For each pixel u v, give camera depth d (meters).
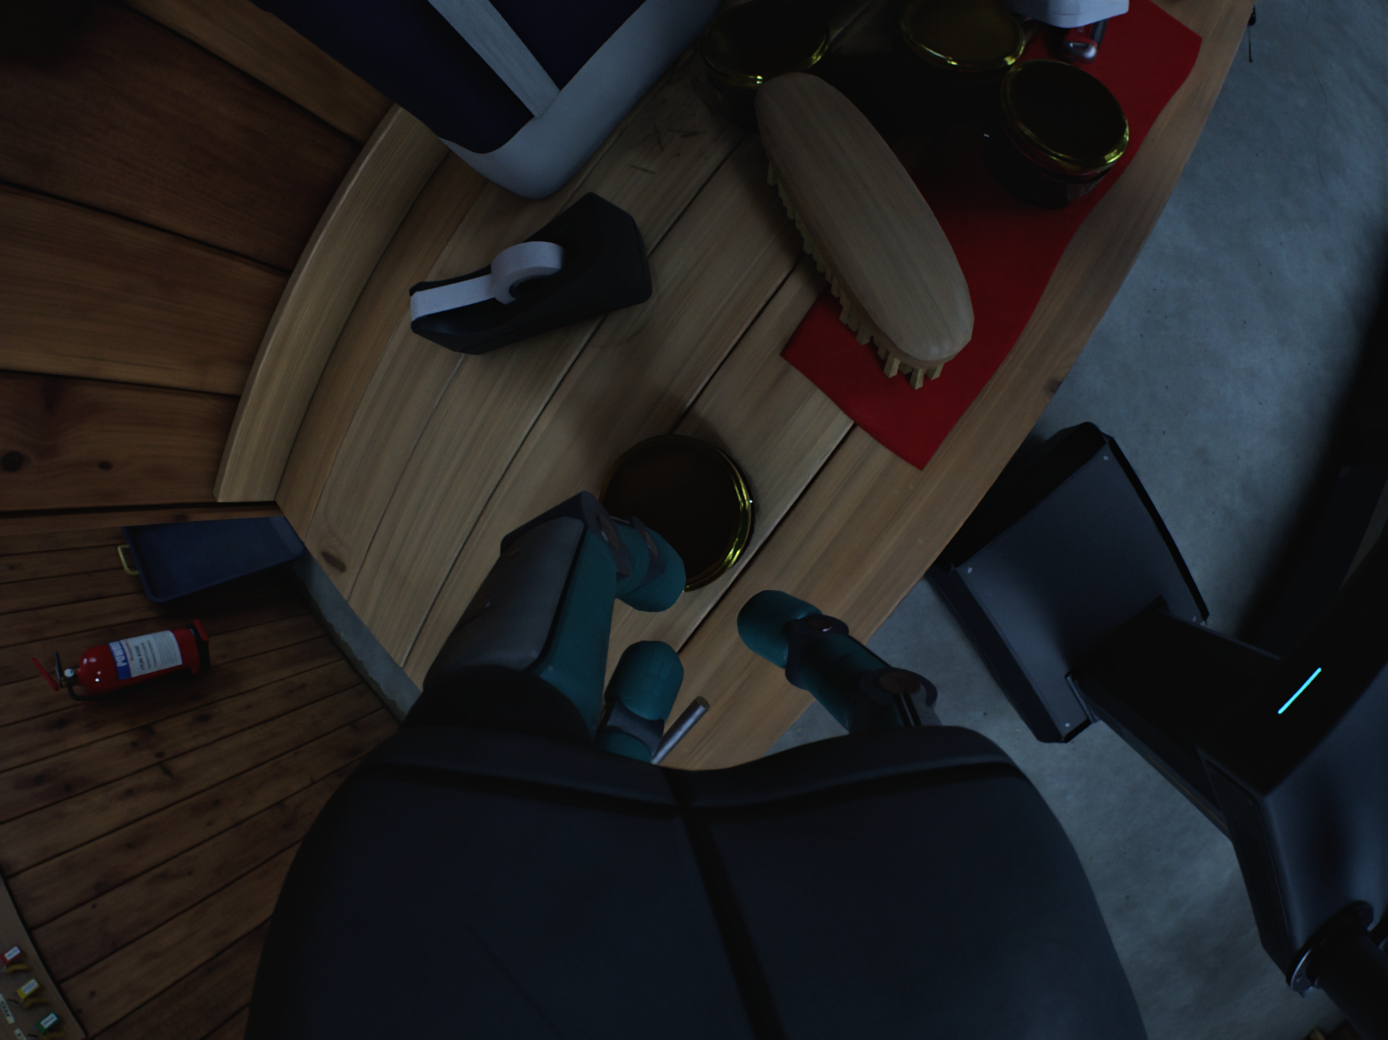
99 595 0.899
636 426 0.325
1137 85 0.220
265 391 0.350
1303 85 0.641
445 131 0.259
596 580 0.069
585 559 0.071
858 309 0.243
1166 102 0.215
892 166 0.216
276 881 0.800
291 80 0.210
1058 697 0.819
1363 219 0.655
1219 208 0.835
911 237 0.217
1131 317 0.946
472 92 0.215
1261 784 0.166
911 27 0.211
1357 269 0.695
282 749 1.104
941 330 0.217
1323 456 0.803
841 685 0.109
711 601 0.321
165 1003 0.383
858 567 0.298
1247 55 0.699
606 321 0.326
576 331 0.332
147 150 0.157
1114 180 0.237
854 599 0.300
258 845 0.836
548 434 0.341
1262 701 0.205
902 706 0.092
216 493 0.360
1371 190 0.619
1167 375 0.932
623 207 0.319
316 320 0.357
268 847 0.853
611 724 0.128
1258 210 0.794
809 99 0.222
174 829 0.688
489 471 0.354
